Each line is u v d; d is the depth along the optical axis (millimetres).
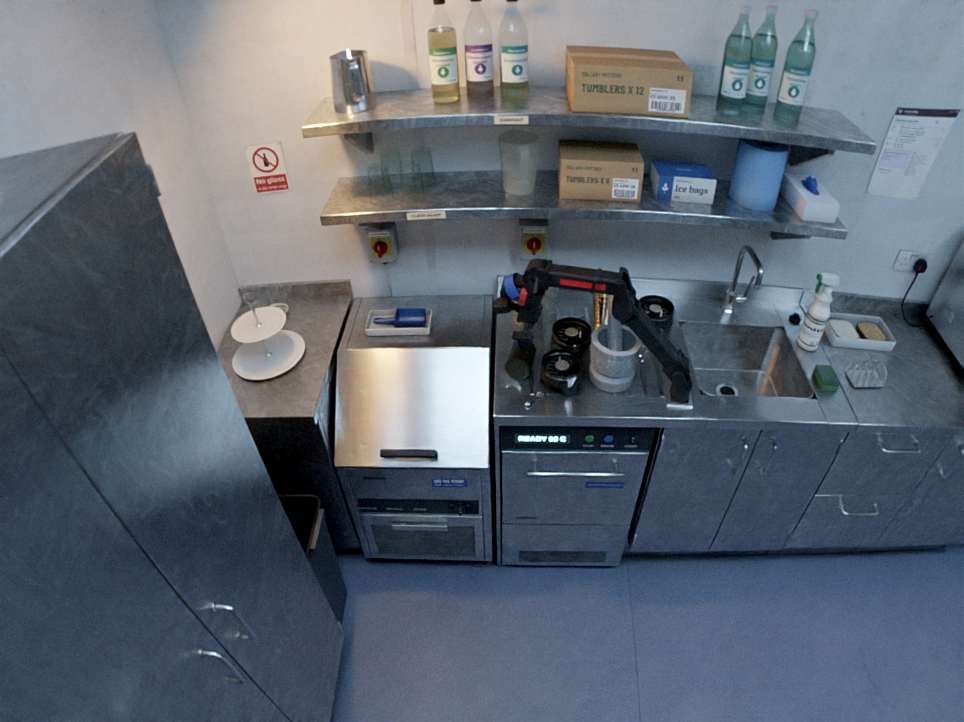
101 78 1263
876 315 2031
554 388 1841
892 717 1916
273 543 1516
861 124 1549
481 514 2171
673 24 1423
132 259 866
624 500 2085
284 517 1595
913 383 1786
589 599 2379
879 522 2100
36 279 653
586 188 1645
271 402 1882
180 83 1618
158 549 979
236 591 1292
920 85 1441
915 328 1978
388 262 2099
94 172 740
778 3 1339
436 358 1974
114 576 847
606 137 1721
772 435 1789
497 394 1838
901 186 1671
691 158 1737
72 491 750
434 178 1818
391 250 2028
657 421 1750
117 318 841
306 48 1548
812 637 2174
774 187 1574
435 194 1741
